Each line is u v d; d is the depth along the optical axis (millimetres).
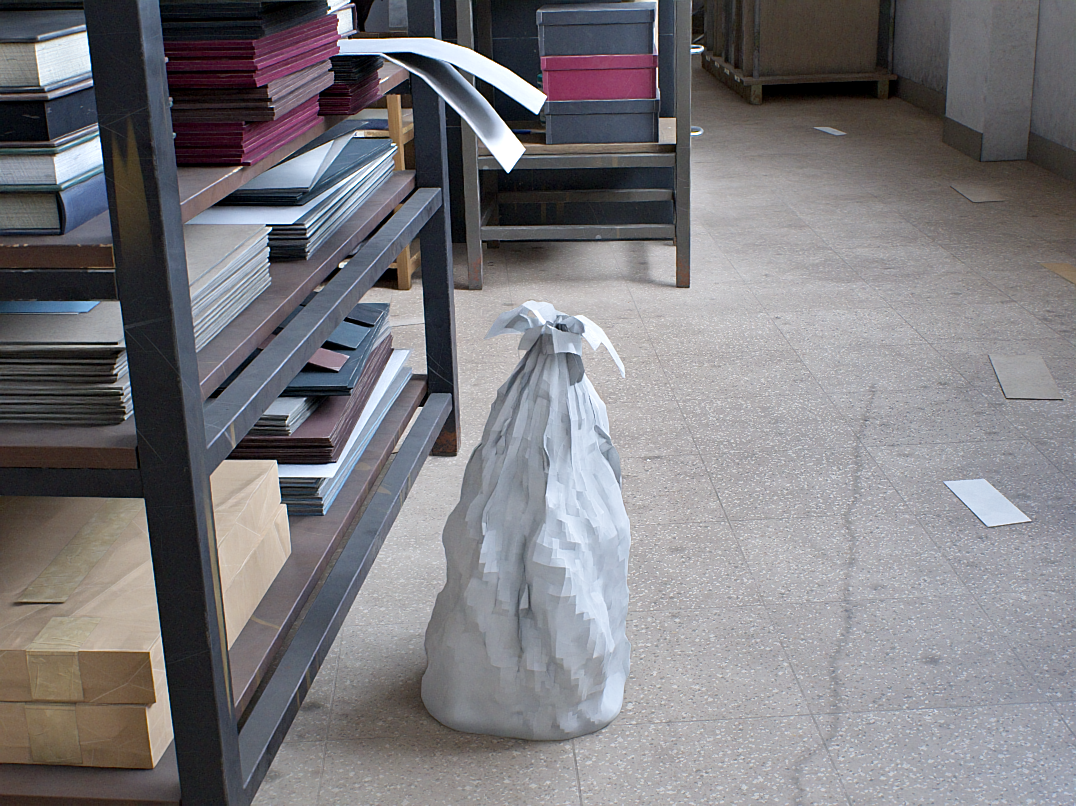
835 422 2383
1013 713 1551
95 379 1184
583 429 1486
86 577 1389
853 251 3443
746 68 5704
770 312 2987
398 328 2958
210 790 1224
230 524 1495
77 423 1187
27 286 1103
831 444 2292
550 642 1468
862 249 3459
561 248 3556
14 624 1304
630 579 1873
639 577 1877
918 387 2531
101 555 1430
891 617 1757
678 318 2966
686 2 2989
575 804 1422
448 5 3453
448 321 2219
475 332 2916
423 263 2194
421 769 1485
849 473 2180
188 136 1365
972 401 2457
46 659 1257
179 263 1102
